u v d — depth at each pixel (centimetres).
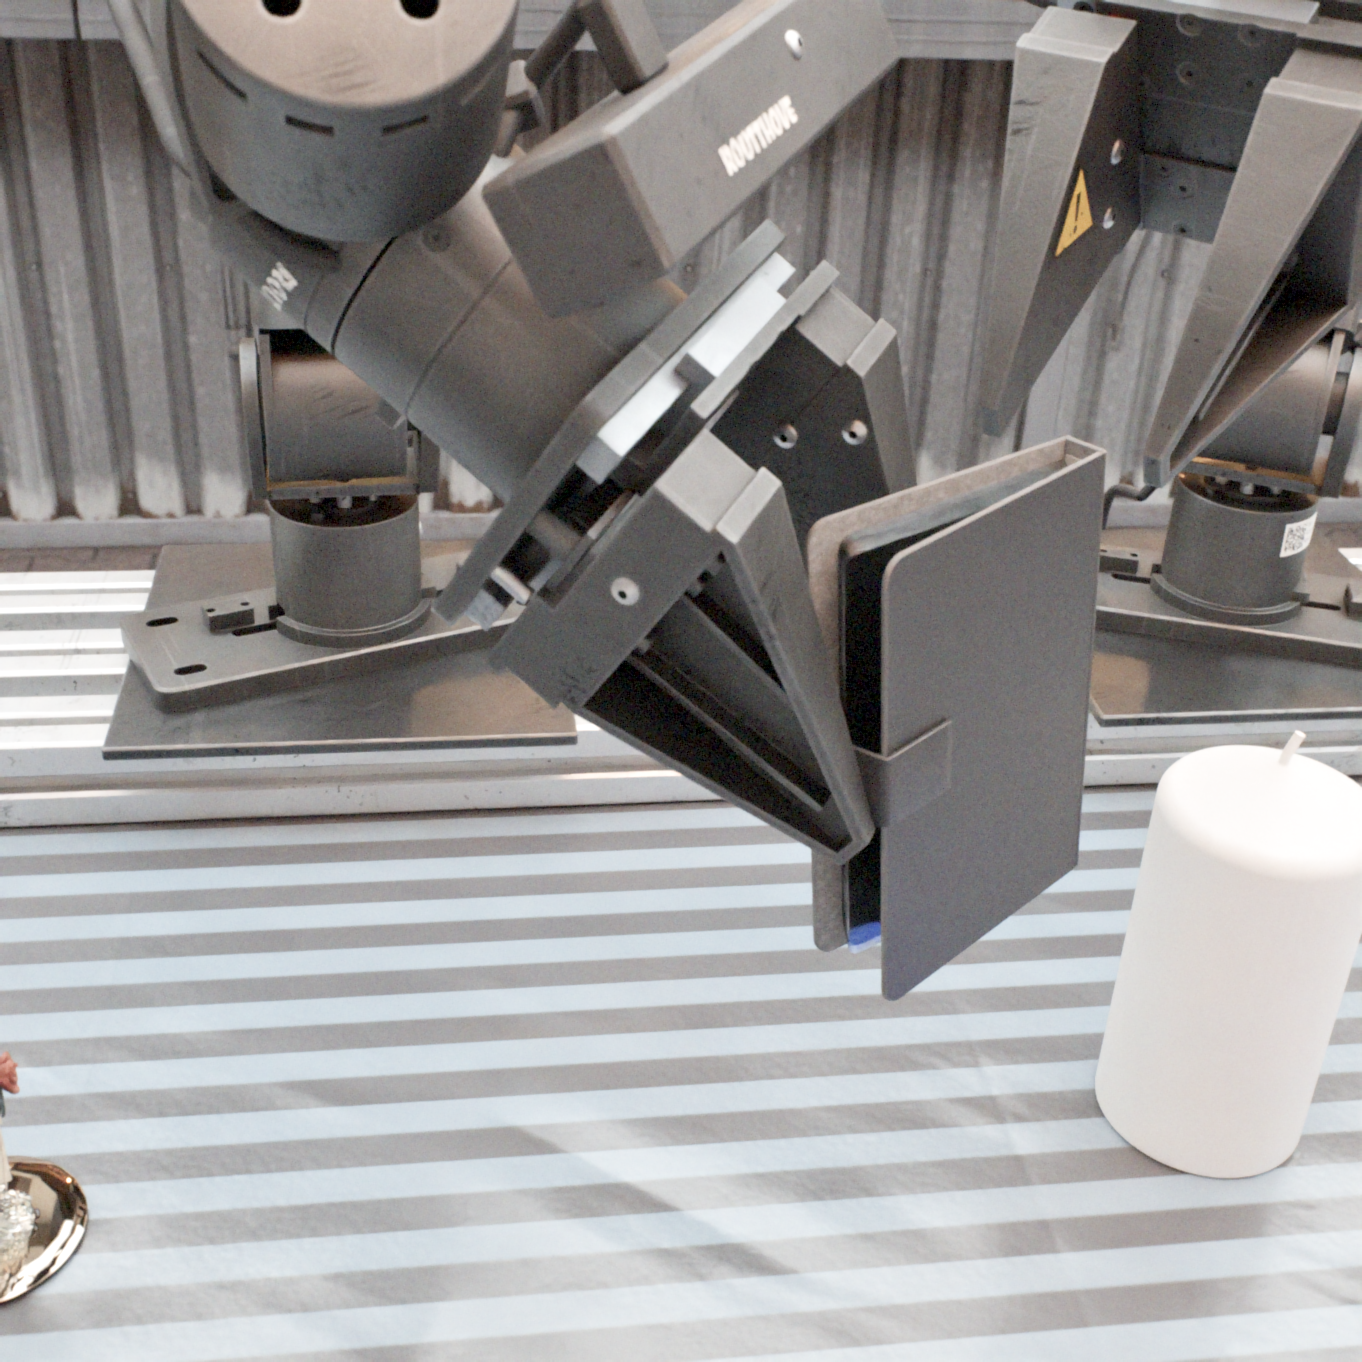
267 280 36.7
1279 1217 54.7
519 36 233.8
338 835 70.8
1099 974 65.0
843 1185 55.1
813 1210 54.1
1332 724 76.6
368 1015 61.1
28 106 254.6
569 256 29.2
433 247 35.1
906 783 38.6
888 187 280.5
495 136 33.4
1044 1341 50.1
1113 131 44.4
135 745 67.4
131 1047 59.2
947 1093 59.0
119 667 74.0
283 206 32.1
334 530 70.6
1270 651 78.7
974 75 272.6
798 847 71.5
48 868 67.9
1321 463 78.3
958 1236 53.4
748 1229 53.3
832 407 39.0
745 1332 49.9
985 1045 61.2
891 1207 54.3
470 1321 49.8
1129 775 76.5
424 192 32.0
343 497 71.6
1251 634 78.6
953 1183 55.3
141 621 74.3
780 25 33.1
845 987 63.7
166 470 285.5
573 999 62.4
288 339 66.6
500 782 72.1
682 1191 54.5
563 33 35.6
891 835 39.2
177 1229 52.2
